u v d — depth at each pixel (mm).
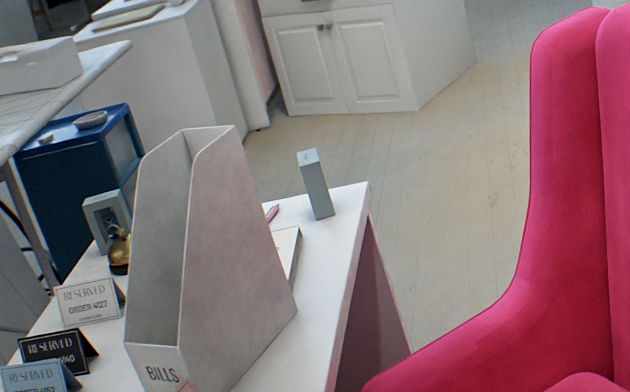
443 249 2991
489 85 4451
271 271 1210
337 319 1226
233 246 1138
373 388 1346
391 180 3595
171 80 3881
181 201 1177
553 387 1464
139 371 1056
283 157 4050
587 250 1504
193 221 1068
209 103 3935
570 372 1526
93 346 1246
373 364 1745
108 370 1179
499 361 1430
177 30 3817
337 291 1297
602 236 1520
